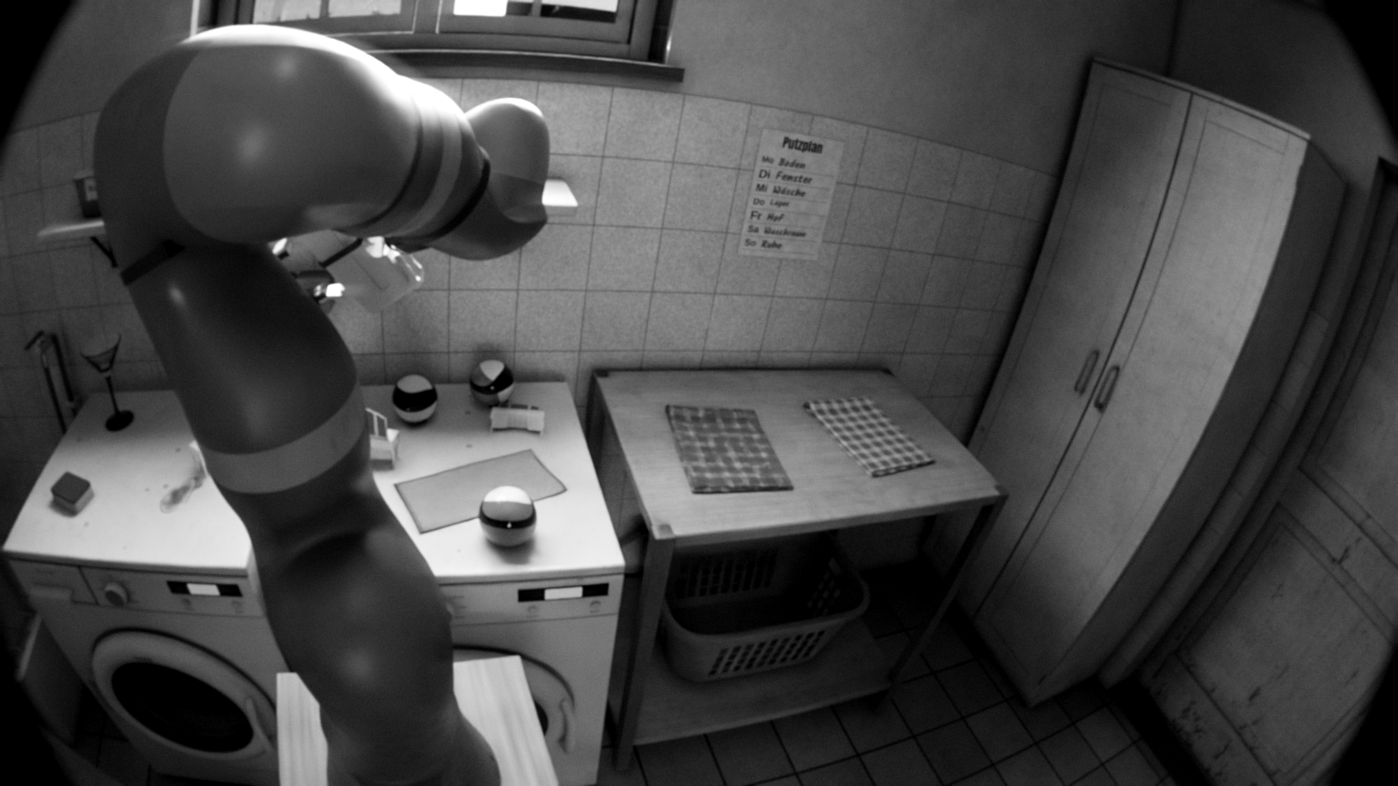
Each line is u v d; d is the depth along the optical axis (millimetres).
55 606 735
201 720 1045
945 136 1518
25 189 806
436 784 588
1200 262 1253
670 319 1561
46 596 689
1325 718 1128
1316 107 1090
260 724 979
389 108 316
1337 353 1256
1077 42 1464
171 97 225
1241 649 1535
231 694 916
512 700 861
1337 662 1144
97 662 782
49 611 733
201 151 234
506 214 644
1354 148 995
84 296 1003
